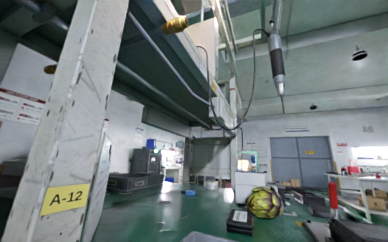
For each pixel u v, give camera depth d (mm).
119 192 805
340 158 6265
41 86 2476
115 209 536
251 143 7735
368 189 5476
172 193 833
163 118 896
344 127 6472
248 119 8105
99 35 169
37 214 115
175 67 526
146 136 4675
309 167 6811
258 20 2669
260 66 3925
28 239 110
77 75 146
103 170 328
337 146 6401
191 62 438
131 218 459
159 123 857
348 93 4833
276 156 7406
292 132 7166
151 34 316
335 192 408
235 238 359
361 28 2530
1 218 423
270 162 7195
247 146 7773
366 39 2621
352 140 6265
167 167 4377
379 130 6029
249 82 4718
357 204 3269
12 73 2191
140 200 666
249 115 7946
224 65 3461
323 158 6690
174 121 1009
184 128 1136
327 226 412
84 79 151
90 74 157
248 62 3328
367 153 5992
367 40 2640
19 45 2275
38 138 138
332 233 319
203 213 528
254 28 2830
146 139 4666
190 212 533
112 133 3608
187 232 380
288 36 2973
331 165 6537
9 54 350
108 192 795
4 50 343
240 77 4461
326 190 6296
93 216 290
